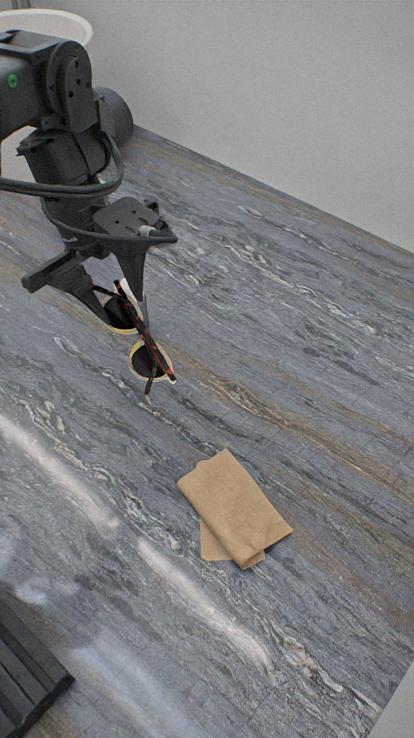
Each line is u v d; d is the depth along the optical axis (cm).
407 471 71.6
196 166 116.8
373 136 90.3
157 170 115.8
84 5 115.2
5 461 72.5
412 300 91.5
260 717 54.2
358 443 74.3
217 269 96.1
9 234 102.4
